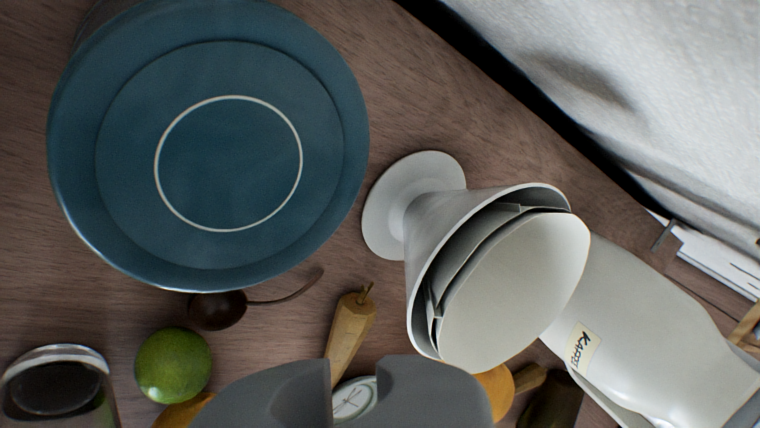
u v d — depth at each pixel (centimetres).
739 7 11.9
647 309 39.0
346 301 36.4
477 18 28.6
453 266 25.1
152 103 12.5
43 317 25.5
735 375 34.7
